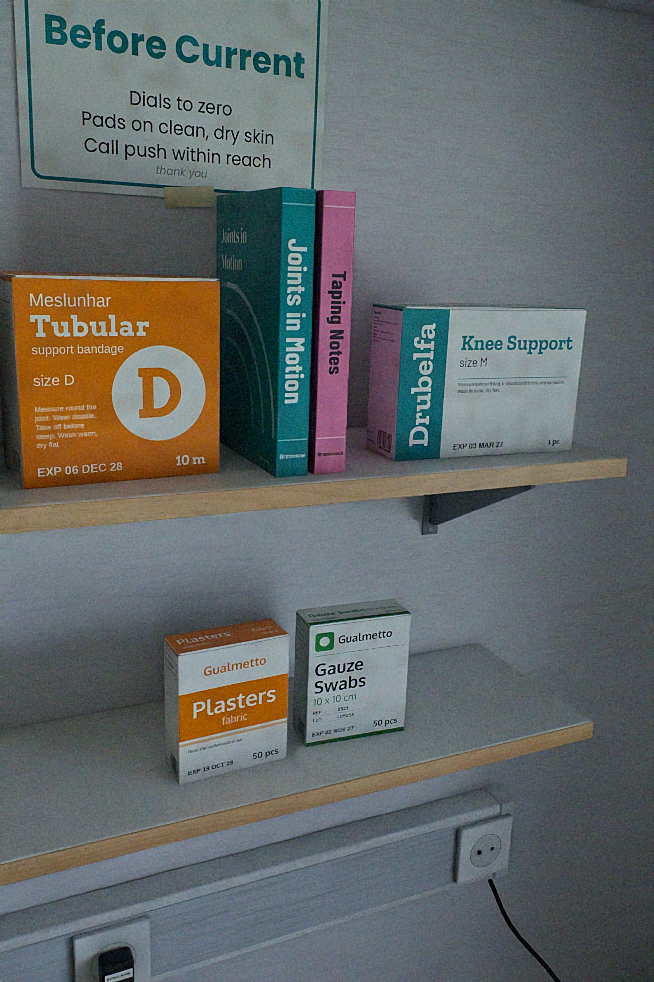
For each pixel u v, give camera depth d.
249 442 0.813
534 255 1.051
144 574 0.943
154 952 1.016
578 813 1.339
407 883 1.160
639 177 1.088
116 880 1.024
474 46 0.951
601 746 1.323
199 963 1.049
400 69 0.922
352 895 1.124
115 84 0.807
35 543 0.885
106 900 0.996
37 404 0.683
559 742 0.960
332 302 0.741
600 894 1.412
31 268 0.819
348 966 1.216
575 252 1.075
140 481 0.733
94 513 0.676
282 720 0.868
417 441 0.841
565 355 0.880
